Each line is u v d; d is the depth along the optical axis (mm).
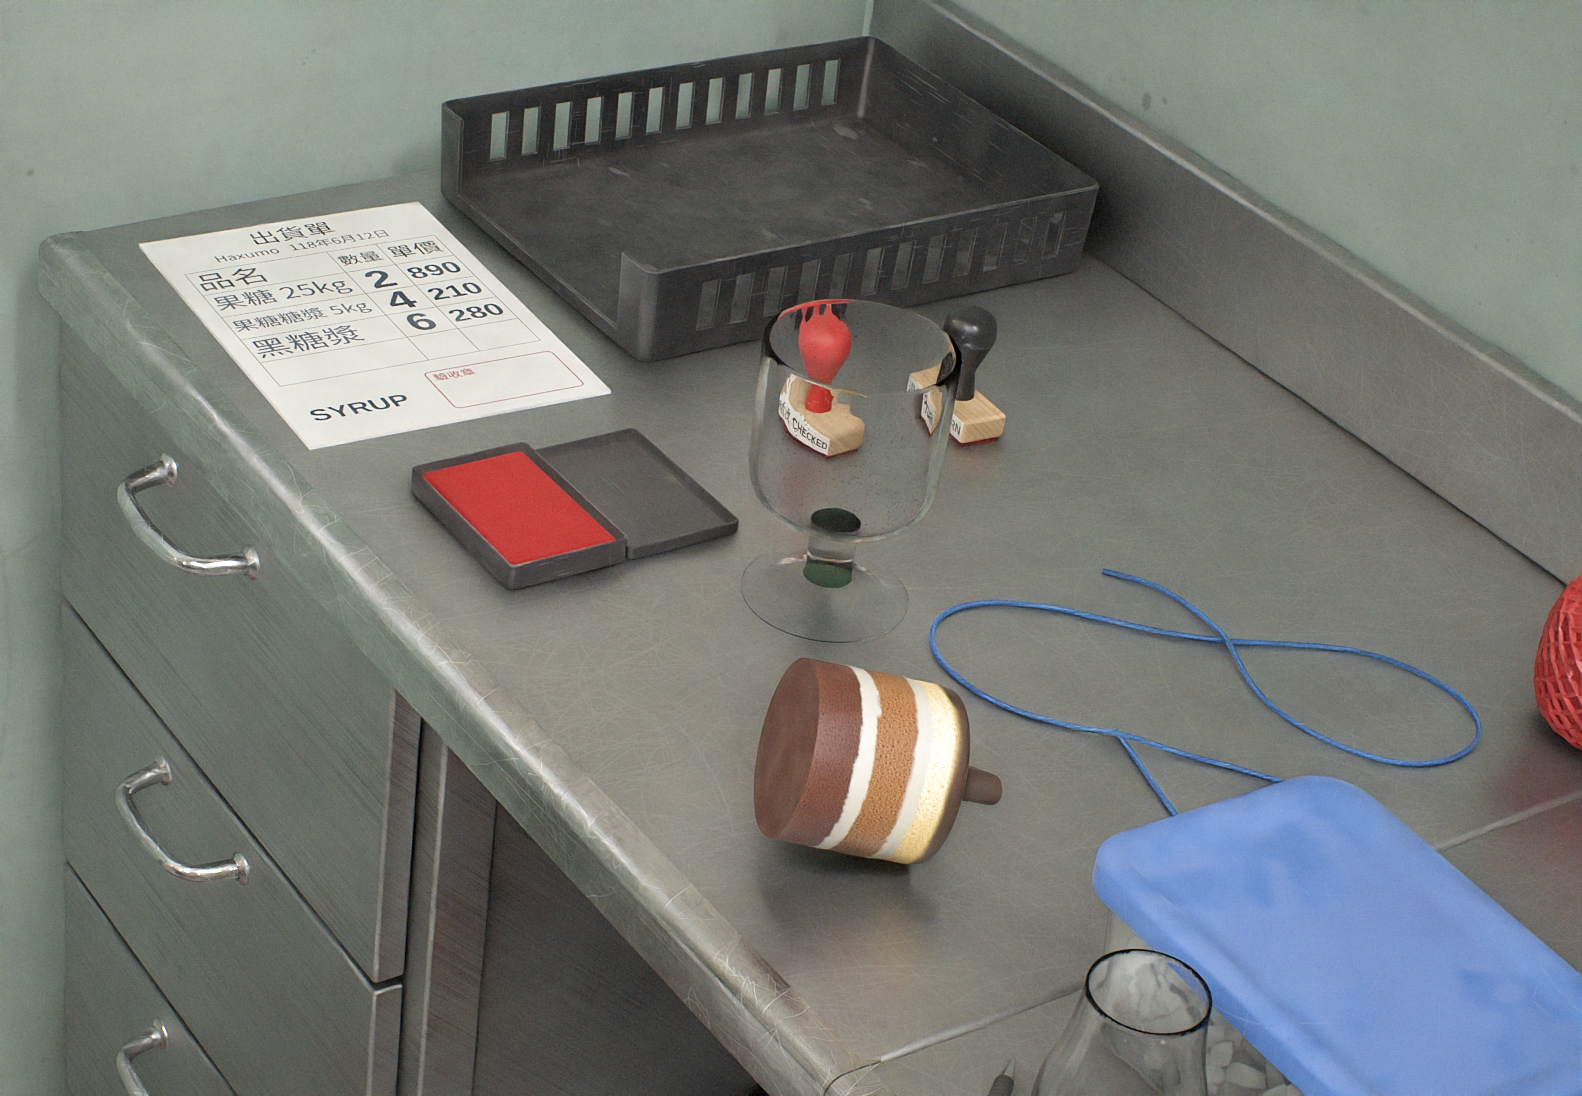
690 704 1544
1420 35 1785
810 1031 1344
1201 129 1961
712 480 1731
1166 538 1739
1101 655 1628
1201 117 1958
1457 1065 1230
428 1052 1750
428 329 1834
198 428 1731
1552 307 1747
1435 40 1776
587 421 1769
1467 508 1800
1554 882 1505
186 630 1845
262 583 1733
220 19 1921
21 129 1879
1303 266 1871
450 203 1985
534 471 1688
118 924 2069
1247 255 1910
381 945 1715
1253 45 1903
